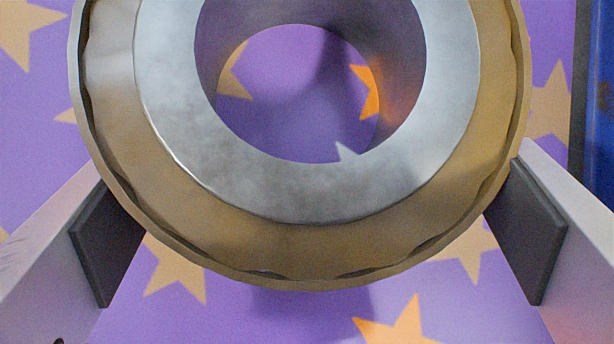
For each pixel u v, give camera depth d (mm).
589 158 144
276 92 135
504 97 103
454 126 96
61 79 129
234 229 92
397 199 92
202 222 92
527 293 92
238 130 132
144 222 89
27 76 128
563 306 82
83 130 91
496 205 107
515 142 100
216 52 119
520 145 102
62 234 80
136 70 90
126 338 122
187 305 124
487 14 105
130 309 123
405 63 111
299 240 93
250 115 133
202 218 92
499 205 105
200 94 91
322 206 90
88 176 96
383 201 92
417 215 97
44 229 80
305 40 138
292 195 90
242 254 92
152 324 123
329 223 90
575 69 147
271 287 90
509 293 134
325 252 94
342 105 137
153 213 92
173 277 125
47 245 76
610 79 142
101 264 90
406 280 132
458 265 134
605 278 70
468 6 100
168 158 93
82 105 91
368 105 138
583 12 150
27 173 125
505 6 106
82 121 91
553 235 81
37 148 126
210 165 89
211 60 116
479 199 98
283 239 93
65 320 81
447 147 95
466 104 96
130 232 104
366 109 137
